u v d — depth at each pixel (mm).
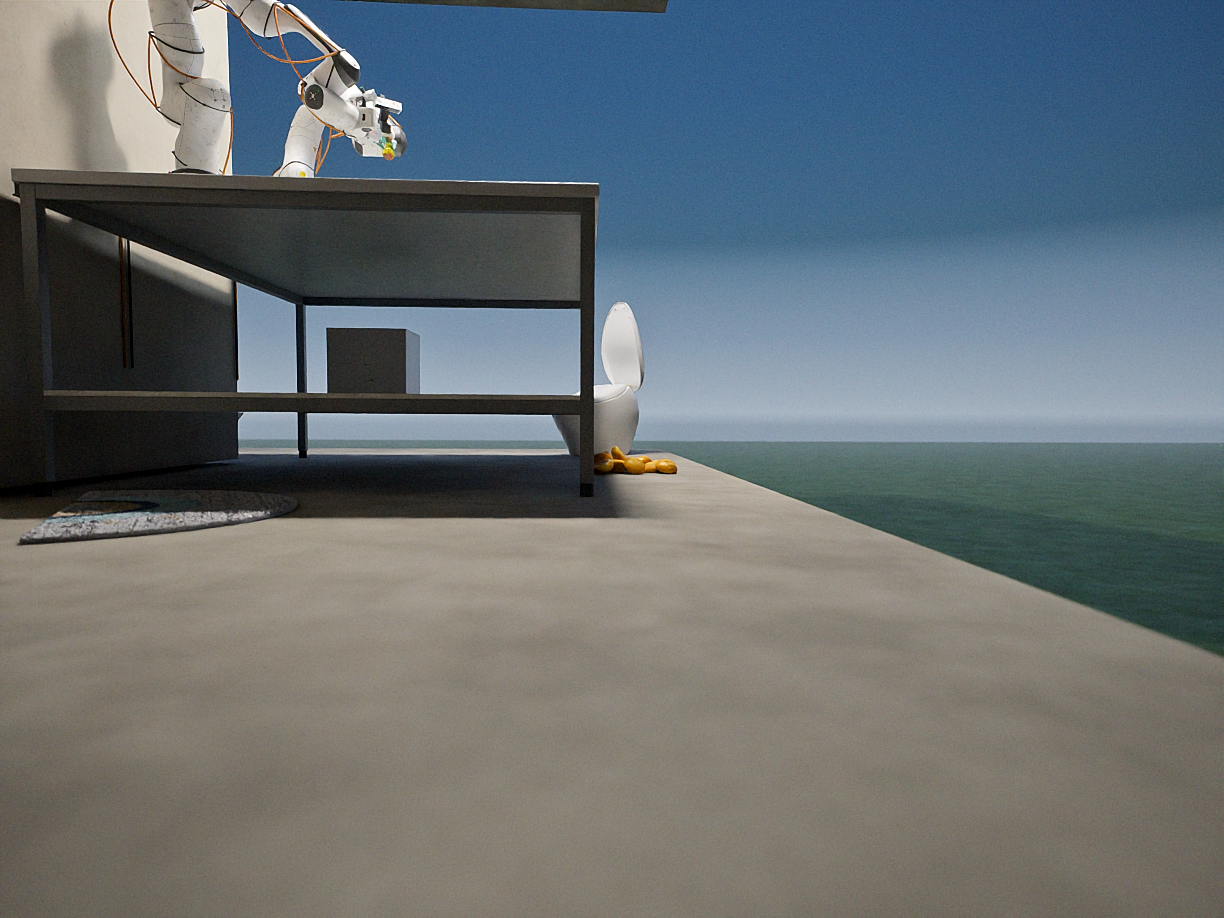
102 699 565
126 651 677
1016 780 445
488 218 2144
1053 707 558
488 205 1923
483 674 615
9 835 387
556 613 805
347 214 2119
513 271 2923
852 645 700
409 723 518
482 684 592
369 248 2546
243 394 1924
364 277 3082
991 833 389
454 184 1908
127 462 2448
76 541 1254
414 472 2773
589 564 1071
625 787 430
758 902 331
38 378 1907
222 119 2382
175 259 2739
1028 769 459
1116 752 485
